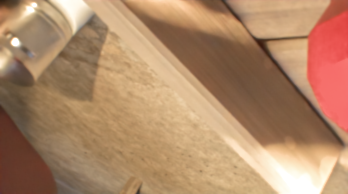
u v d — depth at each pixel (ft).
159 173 10.510
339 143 0.862
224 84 0.708
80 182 14.219
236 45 0.721
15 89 10.337
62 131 11.175
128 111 8.622
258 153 0.760
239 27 0.724
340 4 0.381
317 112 0.832
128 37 0.657
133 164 10.799
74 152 12.075
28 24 5.139
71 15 5.291
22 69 5.788
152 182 11.220
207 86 0.690
